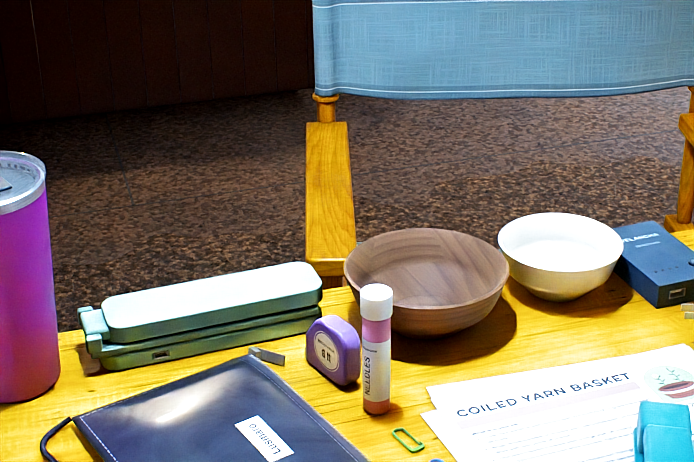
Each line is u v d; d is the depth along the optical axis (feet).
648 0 5.124
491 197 9.456
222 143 10.540
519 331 3.037
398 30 5.138
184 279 8.315
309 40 11.559
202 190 9.653
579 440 2.616
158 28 11.053
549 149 10.319
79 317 2.947
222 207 9.362
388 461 2.568
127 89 11.231
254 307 2.948
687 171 5.484
